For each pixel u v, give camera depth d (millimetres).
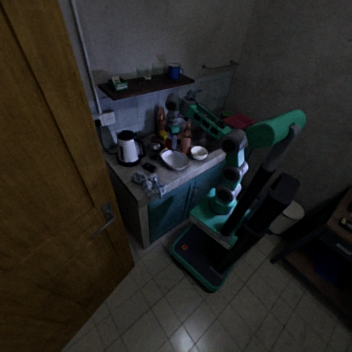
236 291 1610
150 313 1452
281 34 1446
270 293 1621
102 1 890
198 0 1187
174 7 1119
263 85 1717
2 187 453
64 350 1270
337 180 1573
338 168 1530
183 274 1671
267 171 608
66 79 444
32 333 878
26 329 824
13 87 376
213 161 1506
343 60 1242
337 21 1188
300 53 1404
